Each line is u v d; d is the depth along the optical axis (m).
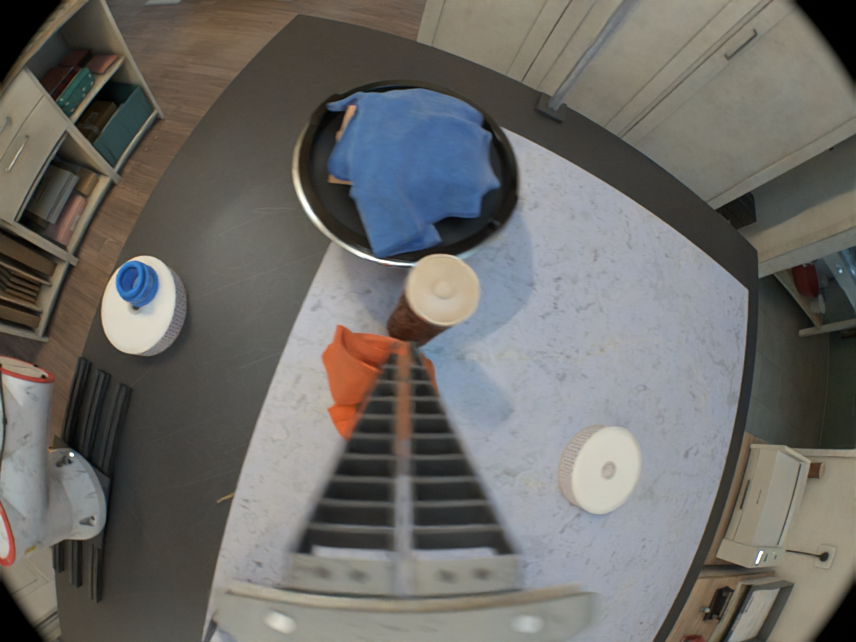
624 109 1.140
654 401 0.594
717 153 1.076
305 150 0.383
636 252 0.631
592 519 0.541
